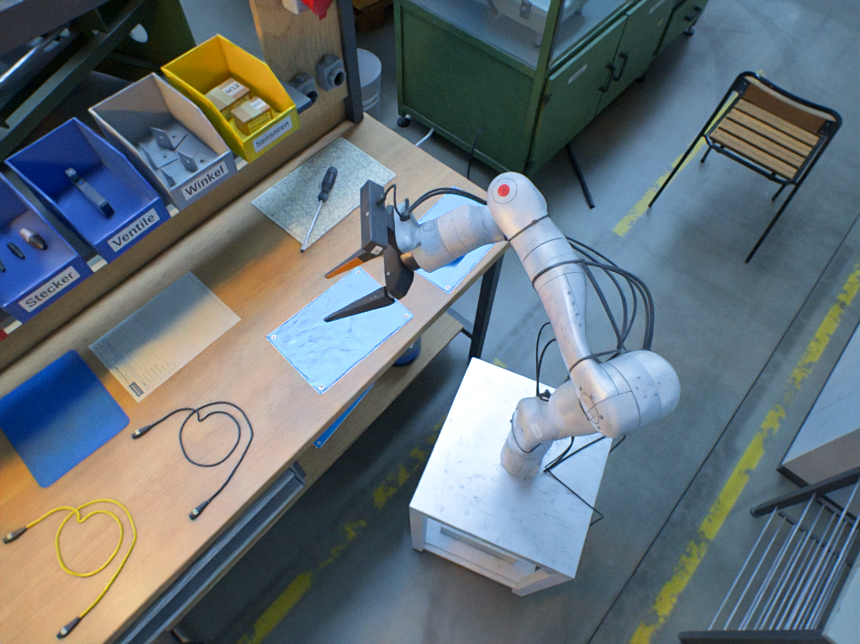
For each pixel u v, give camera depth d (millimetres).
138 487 1182
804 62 3292
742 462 2123
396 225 842
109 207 1110
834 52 3346
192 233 1507
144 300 1403
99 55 2354
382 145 1677
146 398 1278
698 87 3160
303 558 1933
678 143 2940
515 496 1324
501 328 2385
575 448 1382
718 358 2334
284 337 1358
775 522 2018
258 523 1306
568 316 724
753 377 2295
